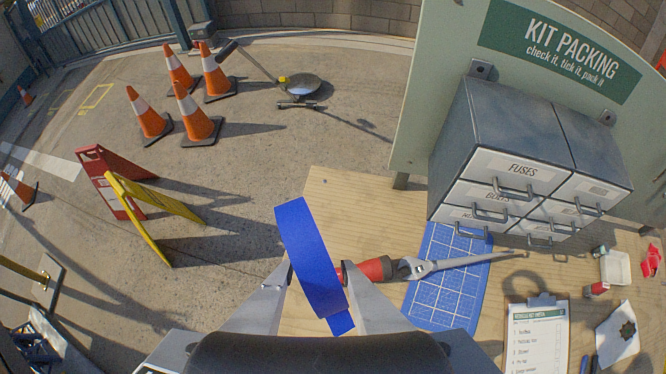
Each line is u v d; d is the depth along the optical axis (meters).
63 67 3.304
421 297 0.523
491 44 0.275
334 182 0.682
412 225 0.613
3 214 1.608
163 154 1.817
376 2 2.243
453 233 0.593
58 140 2.097
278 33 2.637
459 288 0.525
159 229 1.501
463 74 0.328
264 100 2.039
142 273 1.351
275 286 0.143
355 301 0.129
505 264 0.544
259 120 1.924
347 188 0.672
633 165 0.312
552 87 0.287
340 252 0.589
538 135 0.269
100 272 1.342
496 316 0.485
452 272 0.545
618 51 0.181
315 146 1.770
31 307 1.047
